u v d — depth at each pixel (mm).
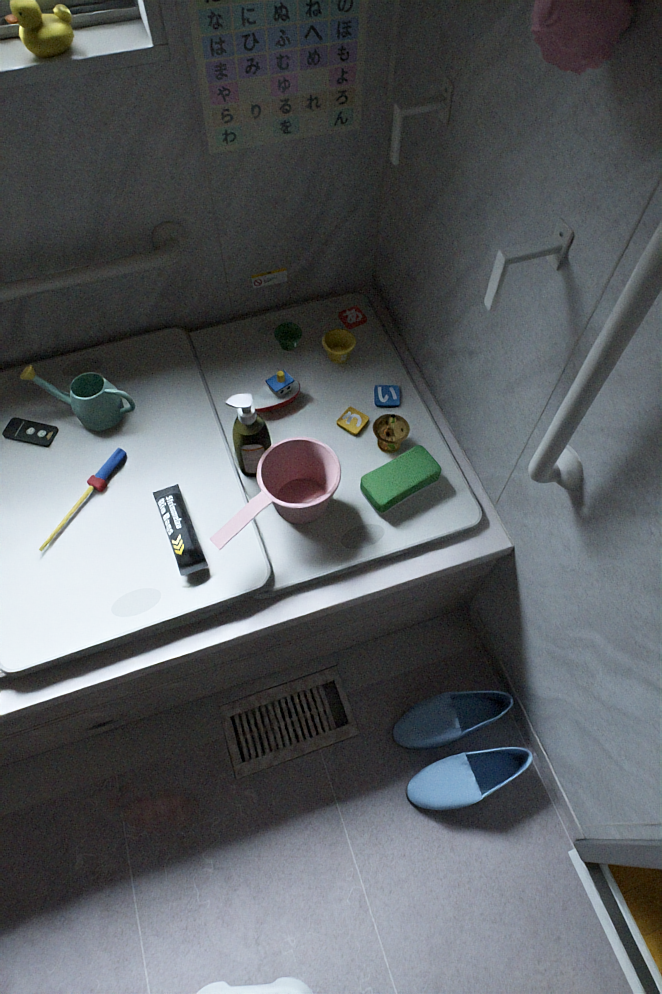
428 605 1402
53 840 1290
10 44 951
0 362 1363
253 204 1244
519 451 1063
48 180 1073
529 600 1197
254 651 1252
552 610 1115
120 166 1094
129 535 1154
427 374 1372
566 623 1078
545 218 810
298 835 1297
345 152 1215
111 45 951
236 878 1258
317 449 1156
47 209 1114
